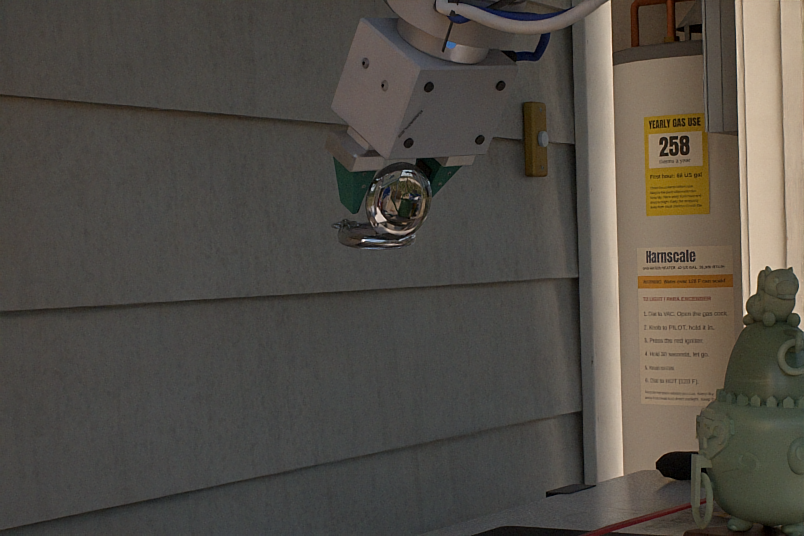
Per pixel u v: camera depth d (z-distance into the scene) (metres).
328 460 1.567
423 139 1.007
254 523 1.485
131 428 1.348
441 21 0.968
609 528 1.280
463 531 1.477
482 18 0.935
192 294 1.408
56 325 1.288
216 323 1.448
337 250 1.591
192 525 1.415
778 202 2.834
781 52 2.815
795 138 2.805
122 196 1.347
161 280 1.377
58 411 1.282
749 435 1.150
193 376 1.417
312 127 1.574
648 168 3.401
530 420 1.897
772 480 1.144
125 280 1.341
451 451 1.771
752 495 1.155
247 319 1.485
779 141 2.831
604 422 2.014
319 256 1.565
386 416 1.655
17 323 1.254
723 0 2.973
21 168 1.256
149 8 1.378
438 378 1.741
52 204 1.280
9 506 1.232
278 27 1.525
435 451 1.744
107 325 1.335
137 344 1.362
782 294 1.170
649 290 3.406
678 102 3.357
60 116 1.296
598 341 2.005
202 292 1.419
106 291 1.322
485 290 1.838
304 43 1.556
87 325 1.316
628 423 3.475
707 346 3.342
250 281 1.475
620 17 3.967
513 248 1.876
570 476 1.988
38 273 1.262
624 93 3.453
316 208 1.568
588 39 1.998
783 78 2.814
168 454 1.382
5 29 1.240
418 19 0.973
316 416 1.558
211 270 1.432
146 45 1.371
